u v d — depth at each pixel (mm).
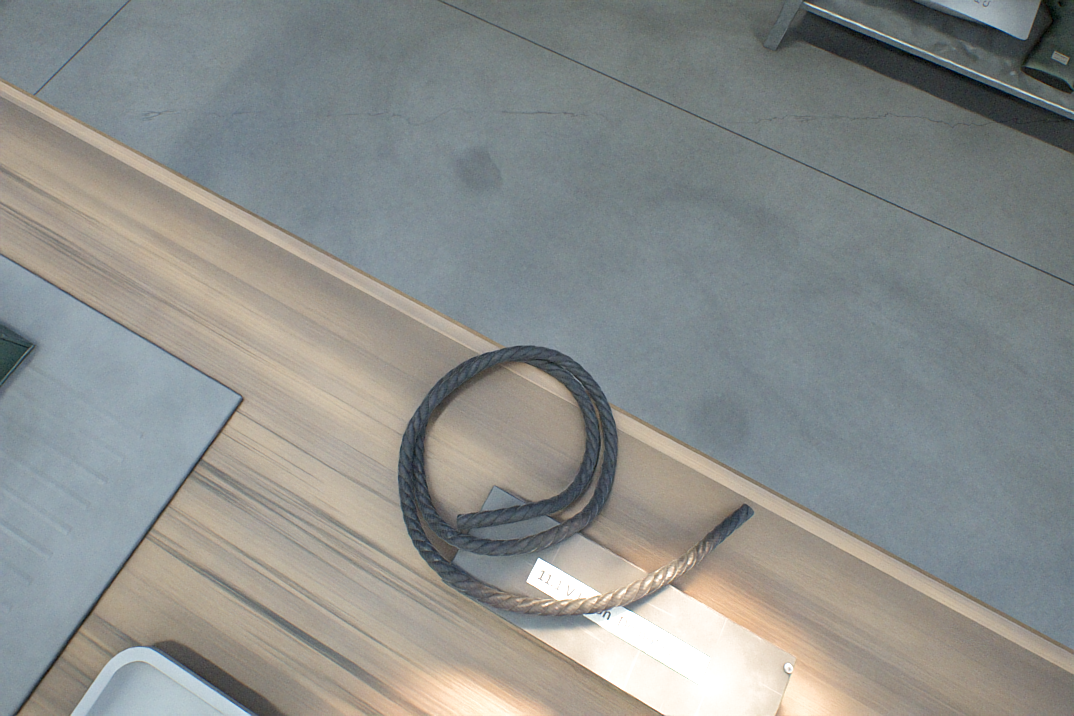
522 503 361
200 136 1529
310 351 421
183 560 376
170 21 1646
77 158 467
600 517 389
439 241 1446
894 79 1625
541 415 409
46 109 481
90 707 331
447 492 392
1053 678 363
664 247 1452
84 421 398
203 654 360
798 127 1570
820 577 379
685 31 1665
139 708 347
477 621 368
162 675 351
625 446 404
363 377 416
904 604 375
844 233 1472
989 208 1502
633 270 1431
